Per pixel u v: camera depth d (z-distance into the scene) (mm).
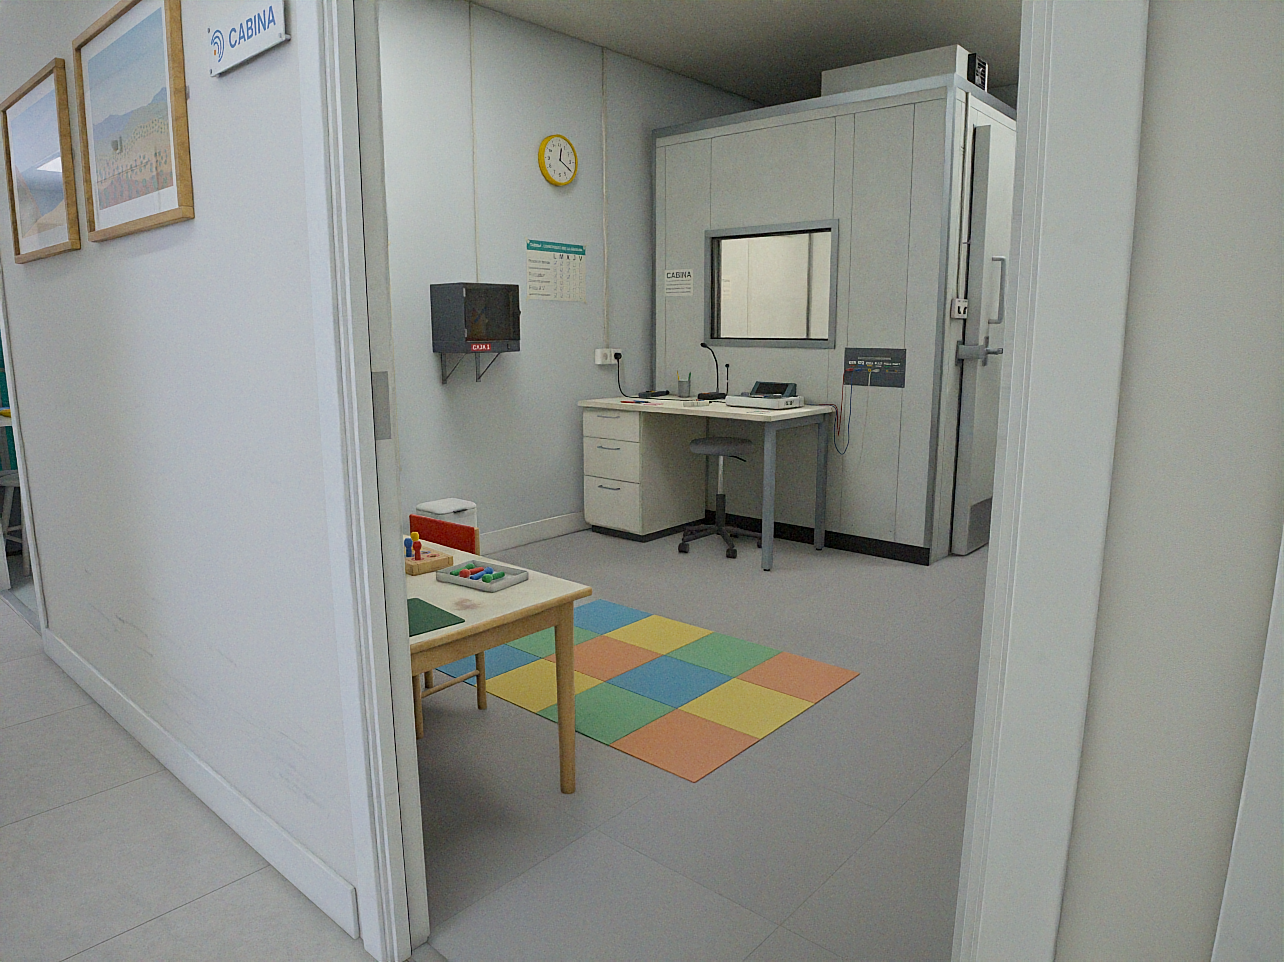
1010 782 684
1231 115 533
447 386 3981
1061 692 647
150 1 1587
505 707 2548
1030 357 640
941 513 4088
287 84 1304
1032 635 656
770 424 3827
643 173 4818
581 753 2271
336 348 1294
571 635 1997
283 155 1341
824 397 4280
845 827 1923
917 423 3973
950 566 4029
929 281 3837
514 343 3937
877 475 4147
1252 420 551
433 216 3807
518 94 4080
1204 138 545
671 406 4213
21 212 2378
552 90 4238
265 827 1765
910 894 1686
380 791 1439
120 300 1936
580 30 4193
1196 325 565
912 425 3991
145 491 1995
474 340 3753
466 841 1873
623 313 4833
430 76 3702
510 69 4025
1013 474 670
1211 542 577
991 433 4262
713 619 3316
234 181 1467
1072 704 643
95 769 2155
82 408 2251
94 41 1815
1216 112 538
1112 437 600
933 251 3805
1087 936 670
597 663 2871
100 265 2000
